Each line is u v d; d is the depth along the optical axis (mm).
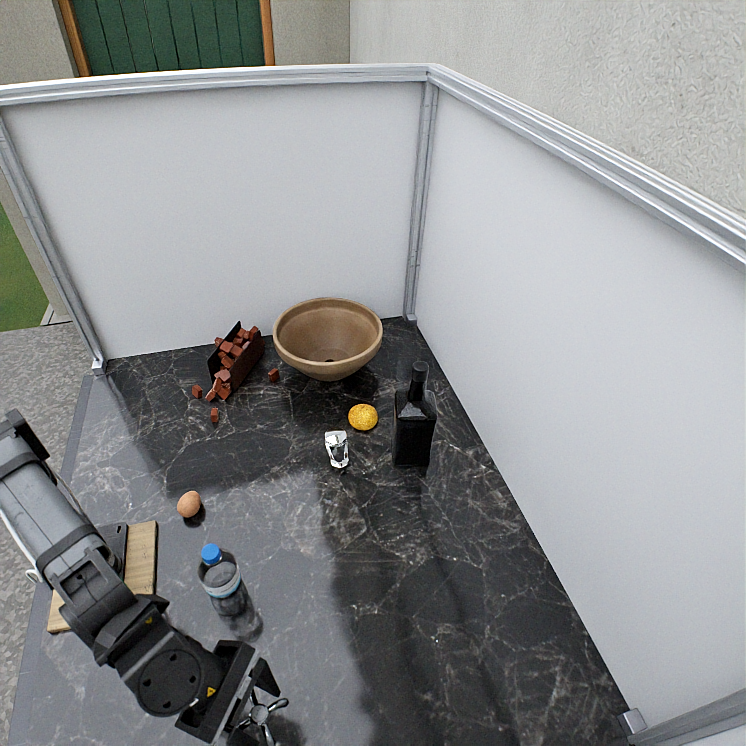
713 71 549
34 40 1856
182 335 1282
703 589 532
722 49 531
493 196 863
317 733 668
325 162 1072
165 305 1206
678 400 533
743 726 450
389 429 1114
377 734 669
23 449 492
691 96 587
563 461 785
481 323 1001
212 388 1159
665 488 572
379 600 819
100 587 435
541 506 878
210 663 482
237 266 1189
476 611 808
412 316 1408
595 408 683
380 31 1746
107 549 479
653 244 531
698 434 512
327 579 844
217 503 952
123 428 1089
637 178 501
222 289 1221
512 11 930
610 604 713
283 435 1091
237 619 786
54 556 439
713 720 507
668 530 576
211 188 1041
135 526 893
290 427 1109
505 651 760
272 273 1231
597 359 662
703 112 575
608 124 741
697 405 508
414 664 743
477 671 737
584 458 727
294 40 2133
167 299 1196
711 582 519
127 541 870
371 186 1143
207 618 785
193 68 2194
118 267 1101
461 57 1175
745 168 536
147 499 952
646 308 558
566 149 613
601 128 758
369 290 1355
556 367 763
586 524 747
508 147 785
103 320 1183
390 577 851
